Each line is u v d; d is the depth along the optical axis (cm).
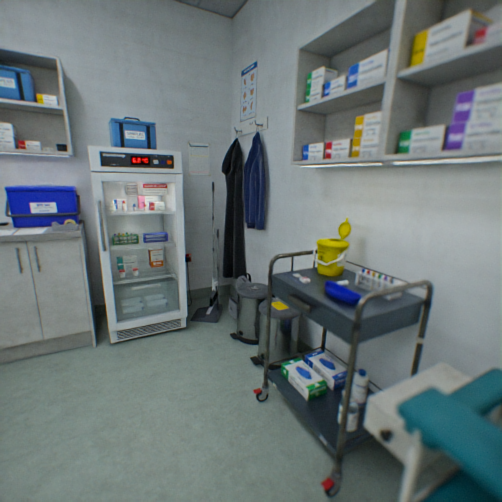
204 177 282.2
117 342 223.9
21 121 206.4
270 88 217.3
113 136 195.2
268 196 235.1
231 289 322.8
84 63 217.9
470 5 100.1
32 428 146.8
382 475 127.1
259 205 231.6
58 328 201.3
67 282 197.2
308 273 150.2
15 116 204.4
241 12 244.4
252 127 244.5
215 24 254.4
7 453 133.7
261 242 252.7
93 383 179.2
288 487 121.2
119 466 128.4
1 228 194.5
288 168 207.3
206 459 132.3
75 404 162.4
